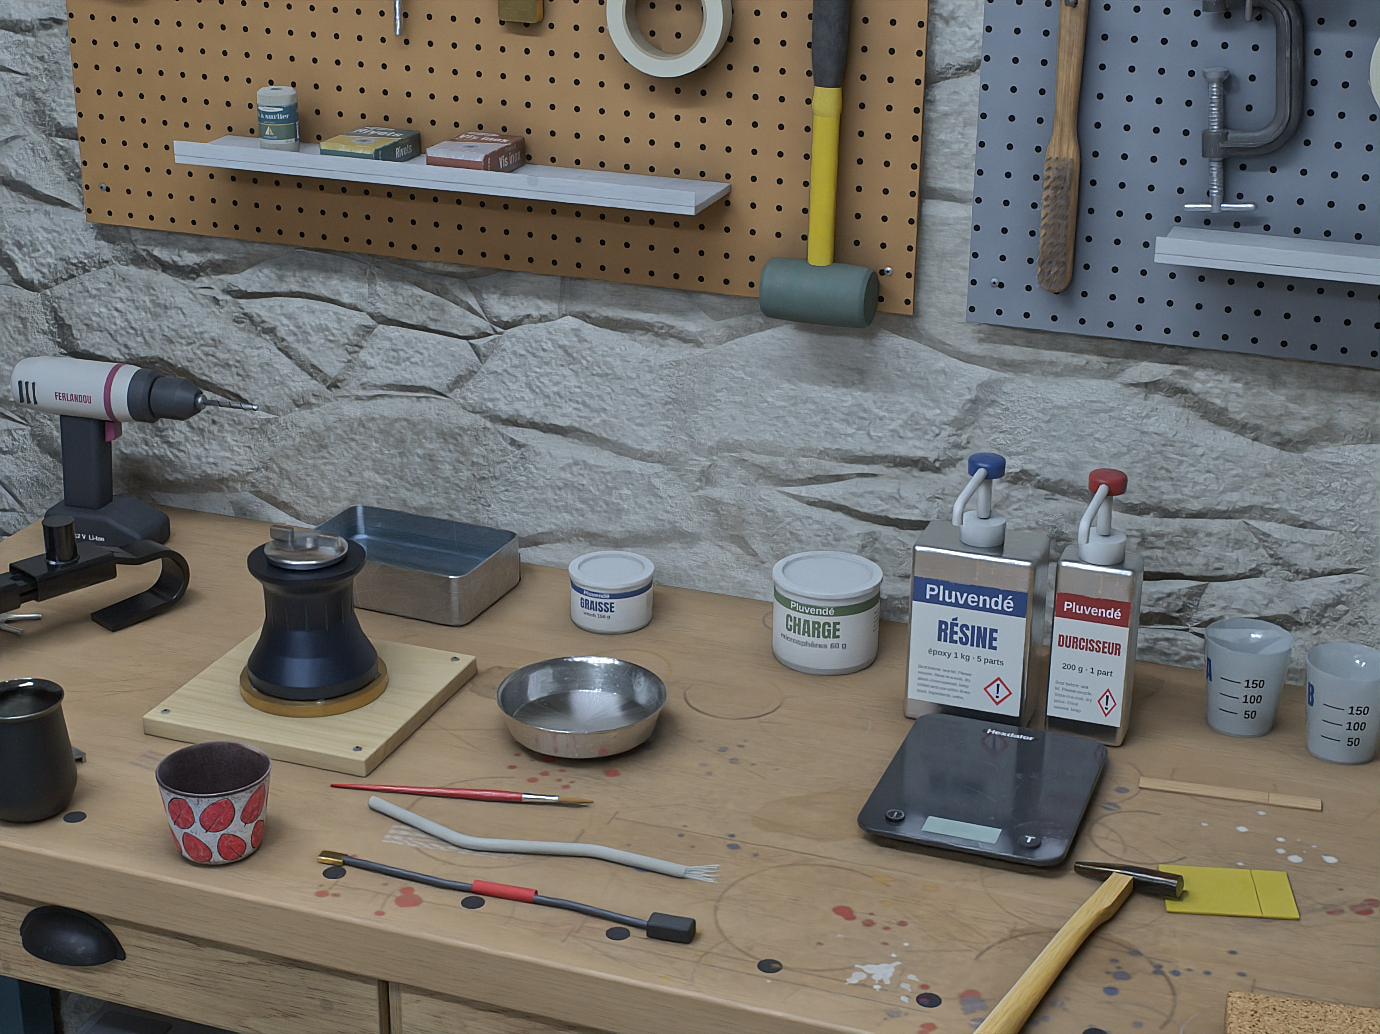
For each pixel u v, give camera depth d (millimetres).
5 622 2170
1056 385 2056
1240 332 1954
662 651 2124
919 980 1612
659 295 2166
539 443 2271
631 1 2021
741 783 1884
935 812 1805
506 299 2227
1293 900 1713
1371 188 1872
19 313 2446
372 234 2227
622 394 2218
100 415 2274
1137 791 1878
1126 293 1978
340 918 1685
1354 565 2016
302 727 1932
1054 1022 1565
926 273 2062
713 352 2167
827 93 1975
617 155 2103
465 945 1651
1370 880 1748
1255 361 1983
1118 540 1895
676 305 2163
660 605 2223
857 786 1881
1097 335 2000
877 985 1603
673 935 1652
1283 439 1999
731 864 1760
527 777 1890
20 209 2397
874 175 2021
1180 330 1972
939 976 1617
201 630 2157
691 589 2261
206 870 1744
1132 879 1717
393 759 1917
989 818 1796
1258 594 2058
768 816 1832
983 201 1994
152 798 1849
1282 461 2006
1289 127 1858
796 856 1773
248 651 2073
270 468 2400
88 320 2416
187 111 2252
